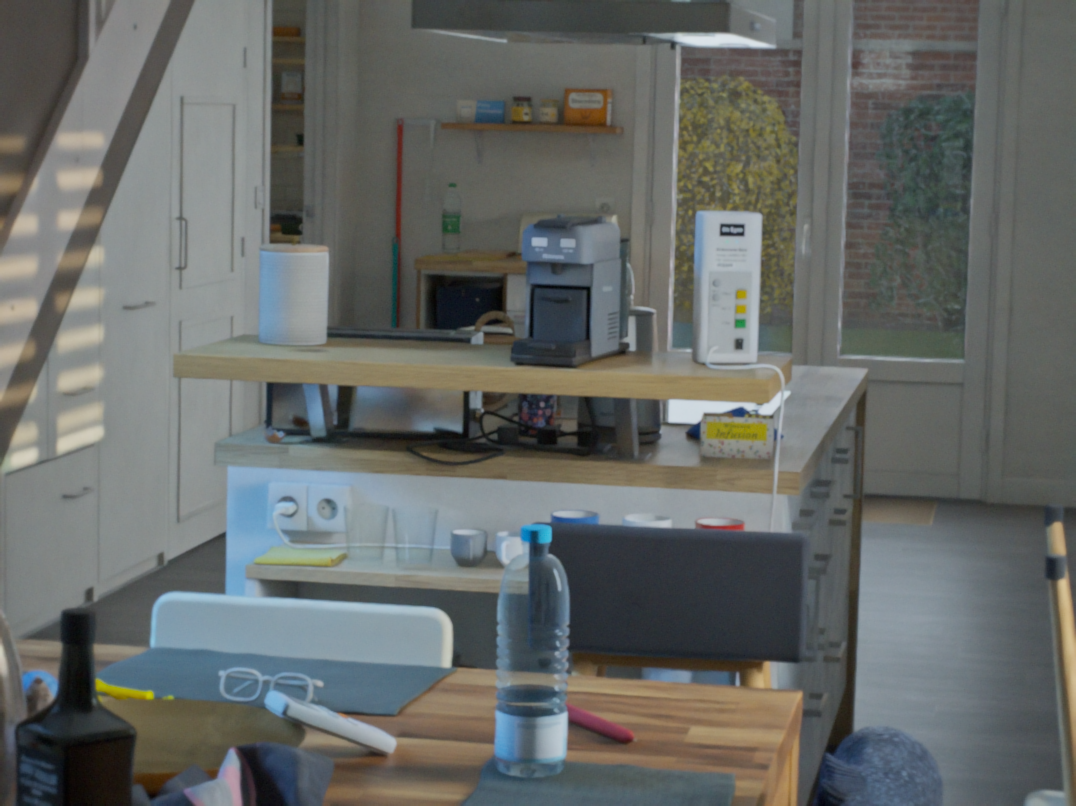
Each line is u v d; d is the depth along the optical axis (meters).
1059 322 10.068
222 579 8.166
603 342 4.316
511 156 10.399
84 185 7.514
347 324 10.495
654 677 4.265
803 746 5.004
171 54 8.228
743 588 3.710
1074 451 10.111
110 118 7.700
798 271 10.235
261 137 9.211
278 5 12.203
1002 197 10.045
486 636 4.499
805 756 5.066
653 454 4.539
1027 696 6.797
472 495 4.476
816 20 10.116
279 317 4.440
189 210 8.458
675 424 4.977
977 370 10.147
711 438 4.522
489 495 4.470
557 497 4.448
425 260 9.996
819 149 10.155
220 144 8.748
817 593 4.743
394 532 4.509
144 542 8.170
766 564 3.696
